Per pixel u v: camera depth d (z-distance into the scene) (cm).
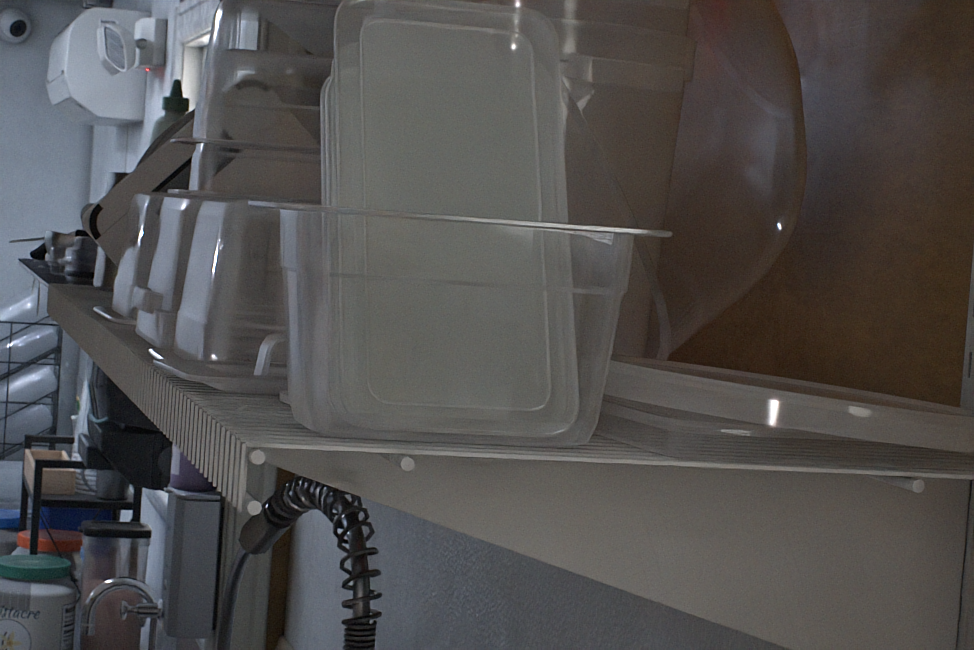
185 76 486.9
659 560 112.6
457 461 109.6
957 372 122.2
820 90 143.0
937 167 126.0
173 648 445.7
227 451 97.3
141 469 376.8
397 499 109.0
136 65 533.7
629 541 112.1
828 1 142.5
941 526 116.4
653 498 112.3
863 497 115.2
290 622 317.0
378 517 263.8
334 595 287.0
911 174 129.2
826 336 139.8
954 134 124.2
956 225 123.3
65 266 255.3
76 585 415.4
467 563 222.0
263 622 319.6
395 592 252.7
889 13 133.5
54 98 615.3
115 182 216.7
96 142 707.6
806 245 143.7
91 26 559.5
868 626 115.8
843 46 139.8
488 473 110.1
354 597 208.7
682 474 112.6
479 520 110.1
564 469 111.0
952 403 122.5
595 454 98.1
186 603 318.2
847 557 115.2
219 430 100.3
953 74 124.7
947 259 124.1
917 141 128.7
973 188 121.6
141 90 563.7
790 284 145.9
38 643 396.2
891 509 115.6
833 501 114.8
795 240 145.6
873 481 115.3
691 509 112.9
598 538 111.7
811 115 144.2
